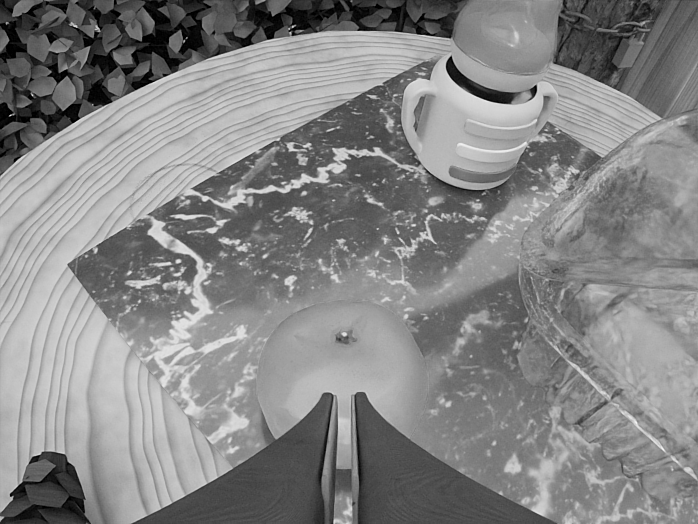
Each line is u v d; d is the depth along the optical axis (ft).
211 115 1.113
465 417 0.760
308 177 1.016
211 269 0.864
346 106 1.164
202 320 0.805
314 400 0.590
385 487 0.260
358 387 0.596
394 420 0.600
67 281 0.827
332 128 1.112
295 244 0.915
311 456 0.314
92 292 0.809
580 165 1.144
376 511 0.237
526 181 1.086
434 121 0.968
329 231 0.941
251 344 0.792
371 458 0.309
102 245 0.866
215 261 0.874
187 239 0.895
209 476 0.676
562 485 0.709
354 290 0.872
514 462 0.725
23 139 1.920
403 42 1.384
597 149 1.208
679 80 1.759
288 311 0.834
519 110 0.894
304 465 0.297
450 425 0.750
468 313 0.871
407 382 0.622
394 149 1.094
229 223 0.926
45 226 0.887
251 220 0.936
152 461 0.677
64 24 1.764
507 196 1.051
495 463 0.721
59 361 0.742
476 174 0.992
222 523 0.214
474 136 0.928
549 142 1.179
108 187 0.959
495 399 0.782
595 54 2.521
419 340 0.830
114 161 1.001
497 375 0.807
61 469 0.579
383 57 1.325
